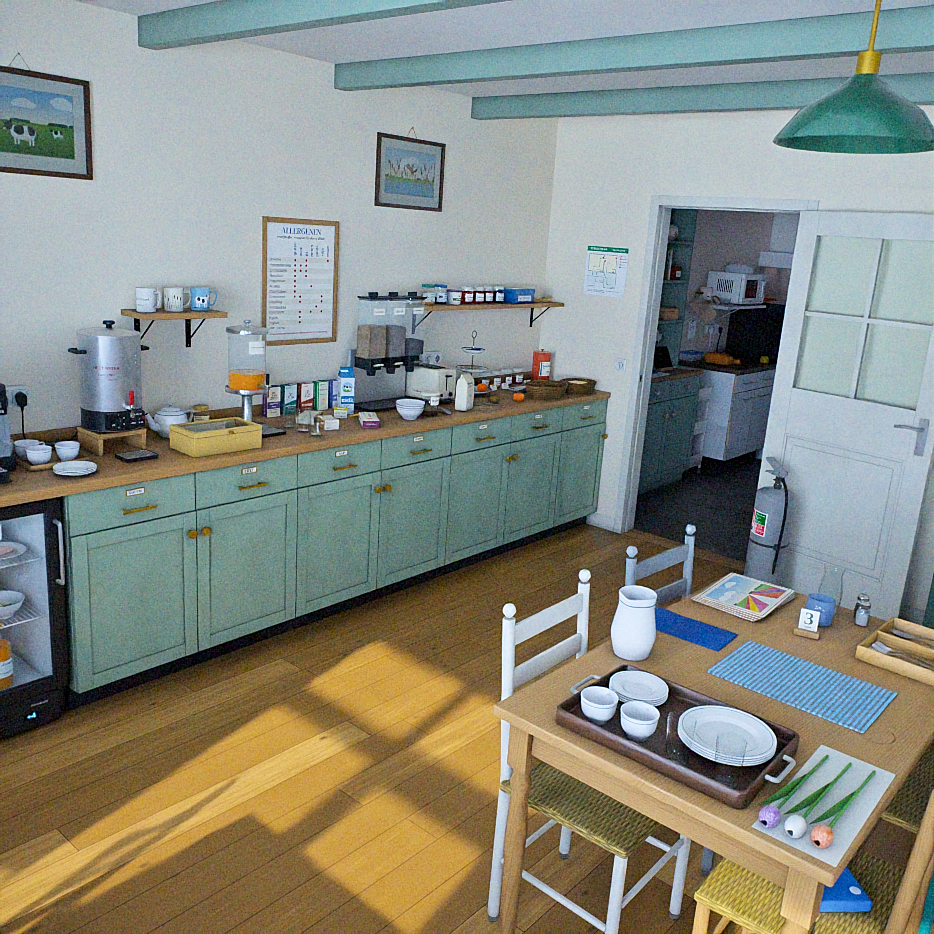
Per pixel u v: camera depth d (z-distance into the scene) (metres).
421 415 4.499
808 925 1.668
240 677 3.602
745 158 4.809
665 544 5.540
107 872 2.499
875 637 2.538
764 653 2.436
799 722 2.098
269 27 2.941
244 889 2.471
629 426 5.530
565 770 2.029
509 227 5.404
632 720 1.928
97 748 3.066
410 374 4.856
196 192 3.778
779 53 2.841
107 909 2.368
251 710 3.367
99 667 3.257
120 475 3.146
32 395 3.437
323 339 4.458
